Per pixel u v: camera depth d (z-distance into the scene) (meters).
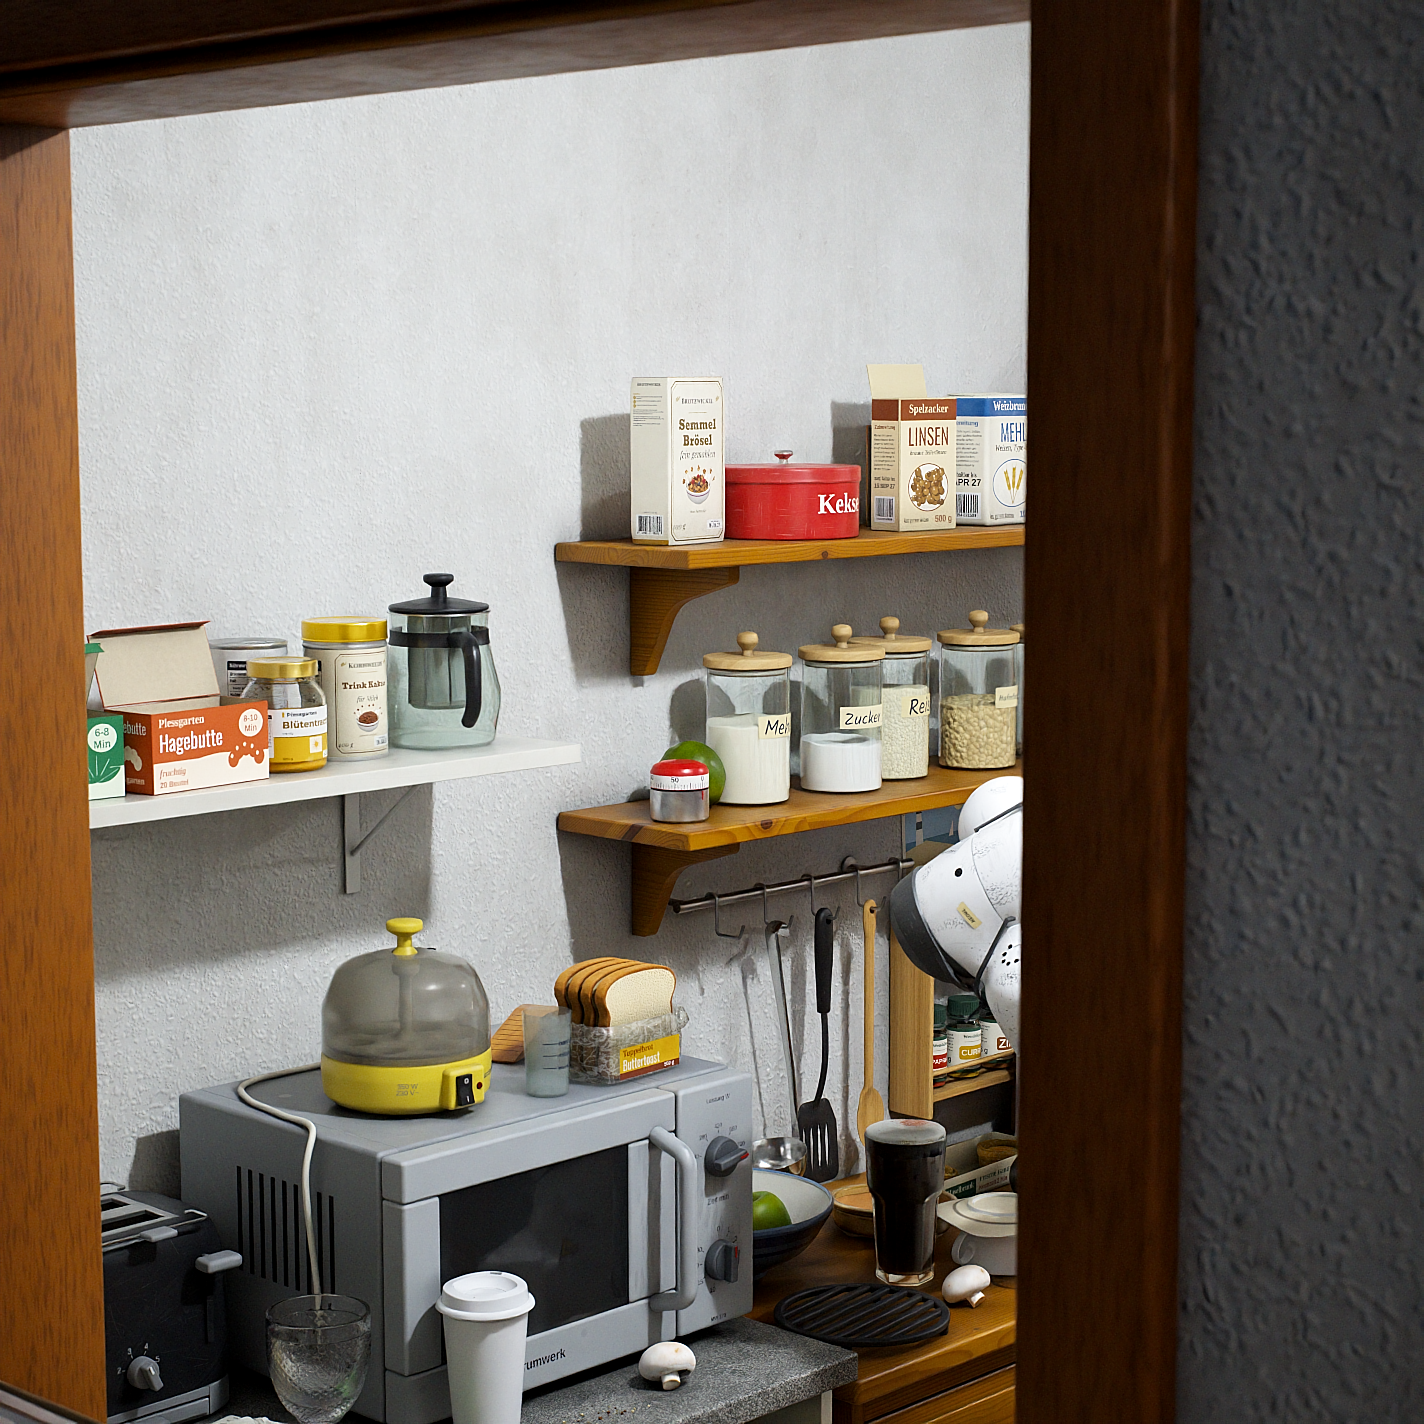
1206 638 0.959
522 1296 2.407
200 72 1.349
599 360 3.016
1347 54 0.902
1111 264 0.955
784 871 3.295
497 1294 2.396
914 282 3.376
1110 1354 0.995
